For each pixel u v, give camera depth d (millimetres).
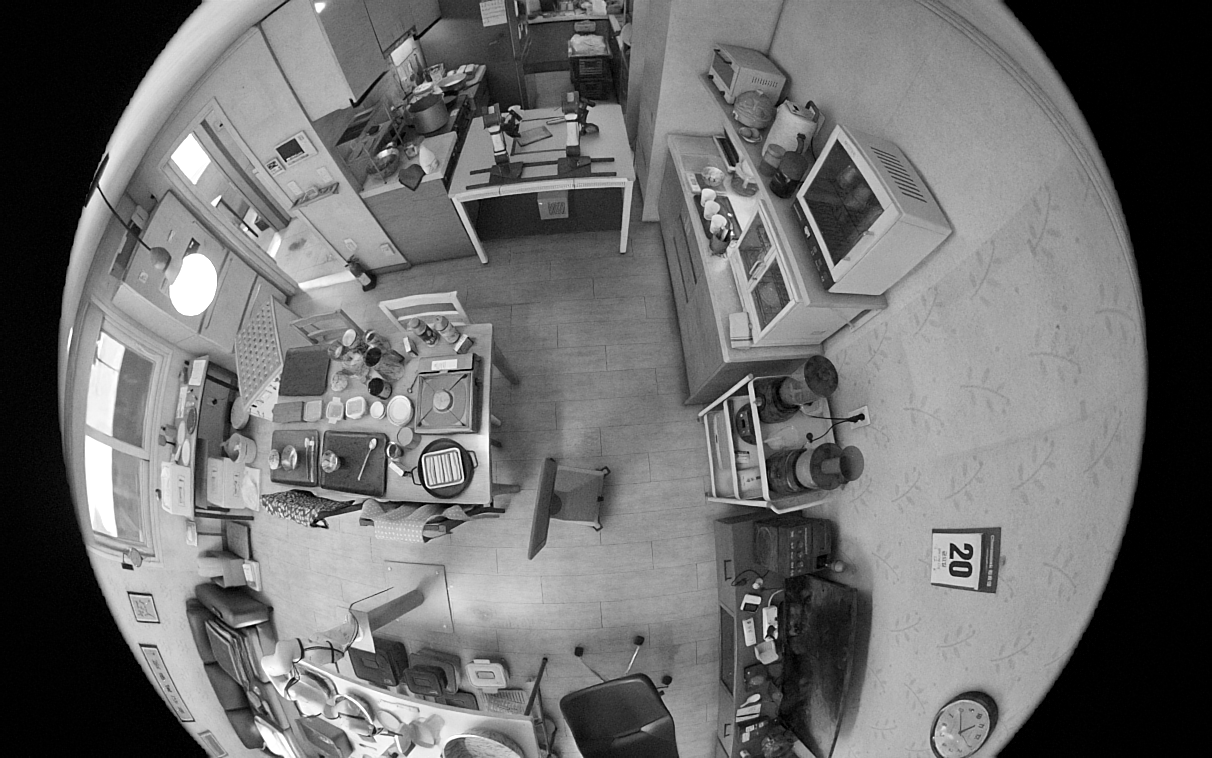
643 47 1949
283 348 1611
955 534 580
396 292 2426
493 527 1918
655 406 2163
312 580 1699
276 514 1072
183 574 944
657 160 2029
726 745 1167
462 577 1809
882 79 613
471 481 1312
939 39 281
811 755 829
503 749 892
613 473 2033
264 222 2702
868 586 944
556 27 2903
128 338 731
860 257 728
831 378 976
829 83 883
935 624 545
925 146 574
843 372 1225
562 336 2306
